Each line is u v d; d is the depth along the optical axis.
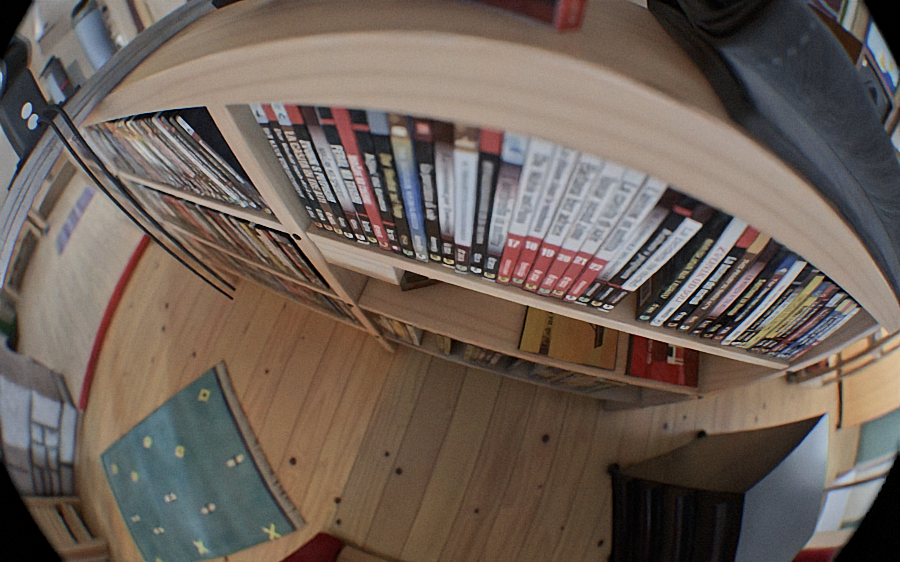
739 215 0.100
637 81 0.080
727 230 0.140
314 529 0.651
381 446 0.813
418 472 0.775
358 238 0.323
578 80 0.088
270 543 0.594
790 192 0.073
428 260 0.313
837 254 0.070
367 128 0.177
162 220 0.656
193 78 0.127
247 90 0.132
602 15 0.127
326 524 0.666
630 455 0.764
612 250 0.203
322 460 0.778
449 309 0.546
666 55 0.103
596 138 0.106
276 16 0.134
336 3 0.131
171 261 1.123
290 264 0.508
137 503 0.504
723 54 0.076
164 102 0.152
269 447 0.781
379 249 0.325
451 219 0.241
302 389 0.890
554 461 0.781
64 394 0.554
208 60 0.113
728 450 0.454
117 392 0.765
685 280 0.203
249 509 0.647
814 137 0.064
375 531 0.668
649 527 0.423
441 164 0.191
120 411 0.722
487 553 0.632
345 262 0.384
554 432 0.828
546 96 0.098
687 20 0.115
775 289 0.153
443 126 0.163
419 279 0.531
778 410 0.719
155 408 0.776
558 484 0.741
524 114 0.109
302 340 0.972
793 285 0.138
